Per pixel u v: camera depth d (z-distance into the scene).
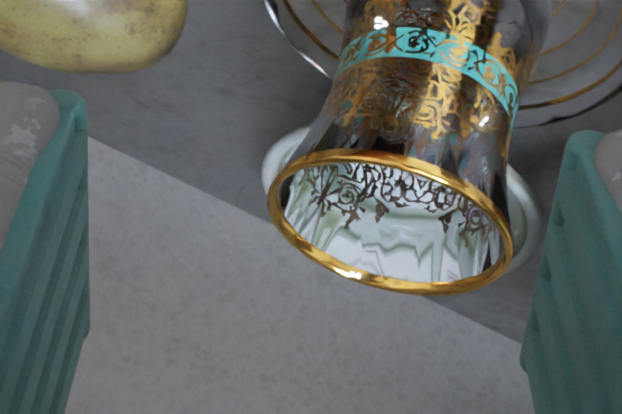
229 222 0.543
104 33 0.380
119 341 0.506
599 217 0.103
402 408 0.545
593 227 0.104
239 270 0.537
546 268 0.117
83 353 0.498
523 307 0.550
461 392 0.559
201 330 0.521
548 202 0.481
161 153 0.524
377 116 0.325
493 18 0.346
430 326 0.564
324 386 0.534
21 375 0.095
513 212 0.467
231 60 0.460
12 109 0.105
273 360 0.529
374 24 0.348
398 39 0.341
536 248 0.464
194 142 0.511
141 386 0.503
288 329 0.537
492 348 0.573
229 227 0.542
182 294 0.523
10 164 0.101
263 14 0.434
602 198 0.104
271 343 0.531
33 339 0.098
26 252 0.094
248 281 0.537
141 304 0.515
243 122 0.490
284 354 0.532
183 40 0.458
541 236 0.458
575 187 0.109
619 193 0.104
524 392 0.572
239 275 0.536
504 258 0.335
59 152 0.104
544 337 0.115
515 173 0.435
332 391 0.535
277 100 0.473
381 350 0.551
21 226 0.096
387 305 0.559
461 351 0.566
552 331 0.112
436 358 0.560
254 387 0.522
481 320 0.569
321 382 0.534
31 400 0.096
